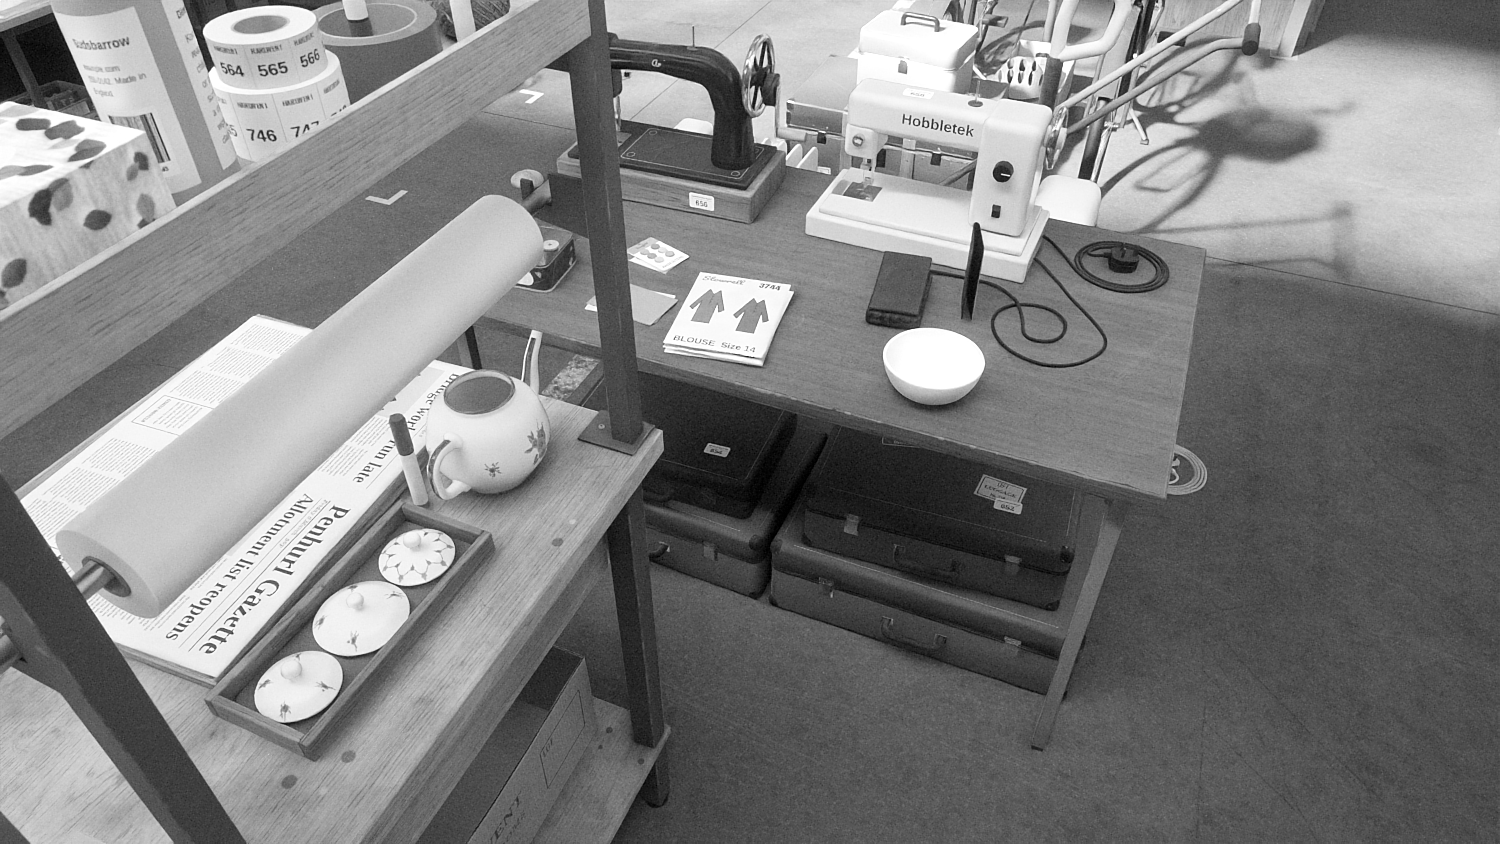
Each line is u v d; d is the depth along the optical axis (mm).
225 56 706
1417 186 3567
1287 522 2354
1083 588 1610
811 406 1546
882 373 1599
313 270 3132
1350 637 2110
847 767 1883
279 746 960
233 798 921
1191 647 2089
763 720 1956
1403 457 2521
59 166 583
